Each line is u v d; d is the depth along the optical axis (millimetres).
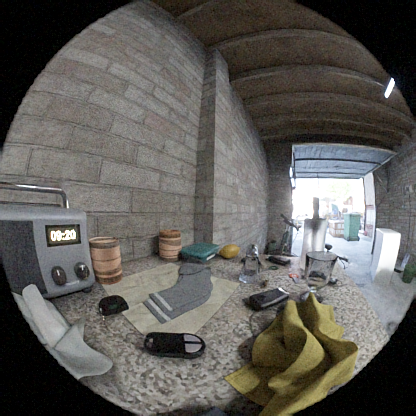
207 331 129
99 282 182
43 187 91
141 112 357
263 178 2386
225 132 705
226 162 710
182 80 503
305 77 805
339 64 365
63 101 112
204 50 641
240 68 928
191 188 622
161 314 150
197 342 99
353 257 1872
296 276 261
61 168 170
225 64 760
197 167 645
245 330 128
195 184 648
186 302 188
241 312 169
